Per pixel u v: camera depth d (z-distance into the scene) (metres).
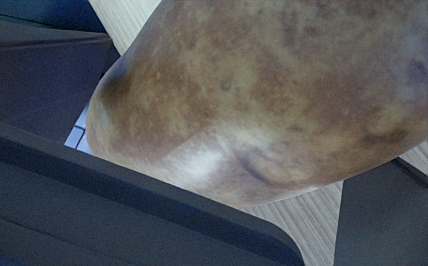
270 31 0.087
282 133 0.090
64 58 0.088
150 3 0.400
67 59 0.090
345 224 0.112
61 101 0.096
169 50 0.100
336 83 0.085
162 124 0.100
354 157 0.093
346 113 0.087
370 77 0.084
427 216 0.085
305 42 0.085
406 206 0.092
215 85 0.092
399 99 0.086
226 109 0.091
